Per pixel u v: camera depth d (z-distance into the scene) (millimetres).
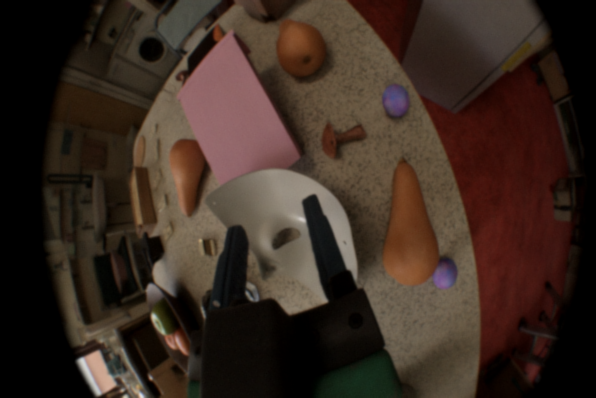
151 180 314
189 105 157
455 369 160
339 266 69
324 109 216
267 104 158
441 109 804
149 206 296
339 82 212
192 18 403
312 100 220
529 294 510
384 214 200
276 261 215
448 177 180
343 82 211
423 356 180
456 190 177
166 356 957
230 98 156
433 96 761
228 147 170
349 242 154
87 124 591
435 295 182
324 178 216
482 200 737
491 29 205
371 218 204
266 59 237
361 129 189
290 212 192
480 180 741
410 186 160
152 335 939
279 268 222
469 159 763
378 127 202
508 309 602
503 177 681
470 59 388
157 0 560
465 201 773
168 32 384
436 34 408
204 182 261
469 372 148
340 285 61
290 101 227
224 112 160
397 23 845
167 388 268
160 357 880
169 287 300
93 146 707
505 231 671
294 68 187
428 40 459
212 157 173
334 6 212
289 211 192
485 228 727
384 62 198
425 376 175
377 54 199
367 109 204
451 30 345
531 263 541
